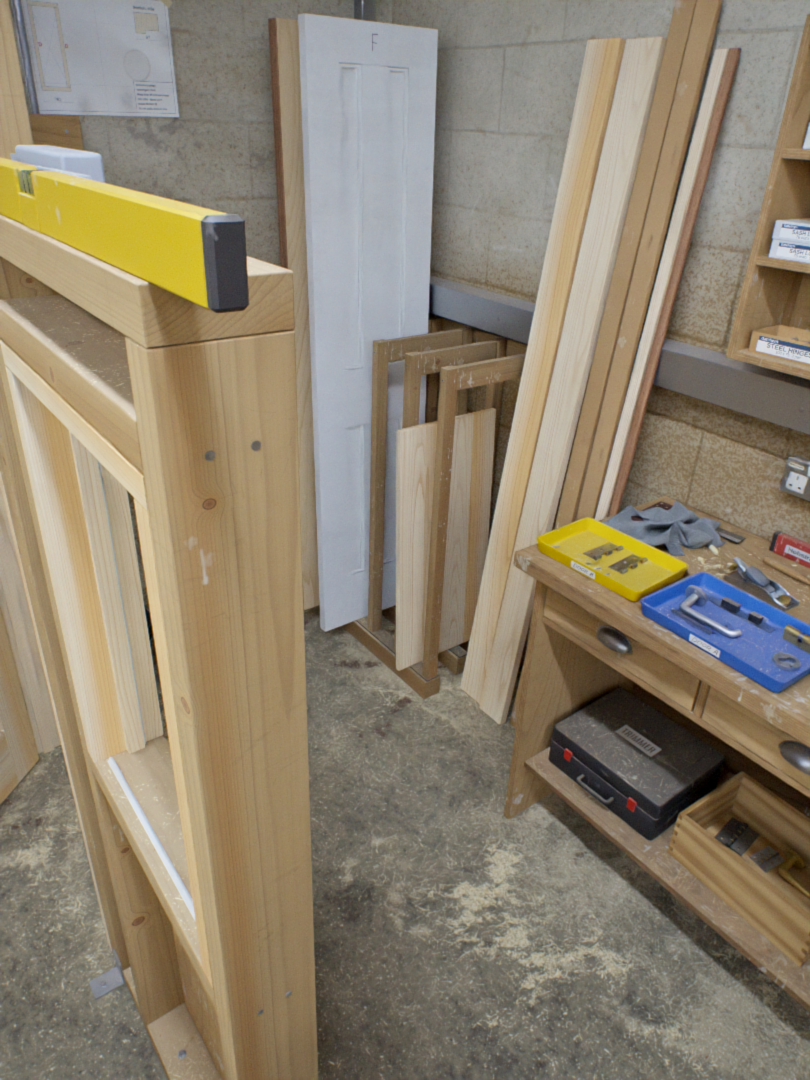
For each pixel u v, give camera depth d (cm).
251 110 245.4
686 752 208.2
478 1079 167.4
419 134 239.9
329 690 279.0
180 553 62.6
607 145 199.4
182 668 68.5
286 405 62.9
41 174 65.8
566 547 191.8
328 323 246.0
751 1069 171.2
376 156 234.1
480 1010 180.5
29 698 237.1
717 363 187.5
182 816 84.5
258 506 65.3
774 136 172.7
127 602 120.4
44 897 202.1
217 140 242.9
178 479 59.8
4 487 128.8
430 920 200.3
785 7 164.2
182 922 104.3
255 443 62.5
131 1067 167.1
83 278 61.7
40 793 232.5
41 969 185.3
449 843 221.8
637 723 217.7
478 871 213.9
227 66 235.9
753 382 181.3
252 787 78.9
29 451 102.3
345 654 297.9
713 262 191.9
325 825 225.9
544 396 228.8
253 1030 97.2
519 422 238.4
